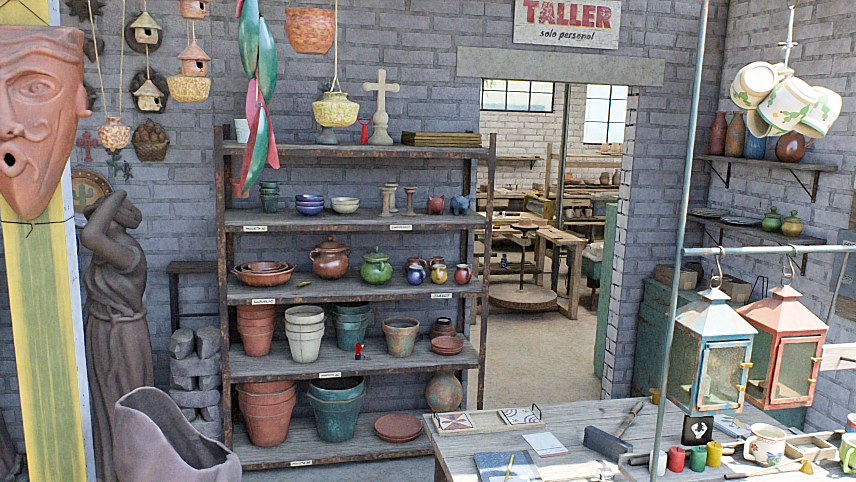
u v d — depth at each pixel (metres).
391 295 3.163
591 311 6.295
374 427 3.491
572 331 5.671
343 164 3.437
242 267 3.164
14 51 1.554
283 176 3.374
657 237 3.957
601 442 1.923
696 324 1.341
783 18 3.338
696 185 3.950
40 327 1.794
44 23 1.649
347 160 3.433
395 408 3.785
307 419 3.620
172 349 3.019
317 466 3.352
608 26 3.602
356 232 3.527
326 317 3.266
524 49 3.534
